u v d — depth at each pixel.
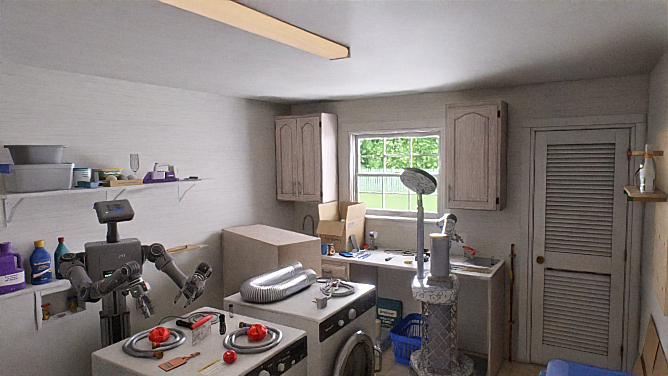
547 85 3.642
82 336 2.910
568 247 3.657
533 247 3.792
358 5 1.689
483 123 3.601
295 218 5.087
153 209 3.478
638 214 3.372
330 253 4.157
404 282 4.441
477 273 3.482
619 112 3.400
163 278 3.446
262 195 4.608
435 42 2.272
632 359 3.465
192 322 2.319
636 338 3.440
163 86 3.526
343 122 4.664
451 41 2.257
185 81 3.325
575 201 3.624
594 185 3.540
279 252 3.280
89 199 3.036
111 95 3.152
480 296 4.059
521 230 3.815
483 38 2.207
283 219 4.930
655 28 2.074
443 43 2.295
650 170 2.004
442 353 3.178
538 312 3.812
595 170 3.515
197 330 2.081
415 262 3.865
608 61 2.825
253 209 4.493
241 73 3.039
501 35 2.156
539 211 3.746
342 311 2.562
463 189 3.726
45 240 2.800
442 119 4.097
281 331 2.207
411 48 2.393
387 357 4.035
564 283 3.697
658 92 2.780
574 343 3.692
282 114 4.862
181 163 3.699
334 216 4.616
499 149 3.572
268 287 2.638
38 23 1.851
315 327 2.384
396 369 3.808
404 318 4.236
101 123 3.094
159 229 3.531
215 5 1.523
